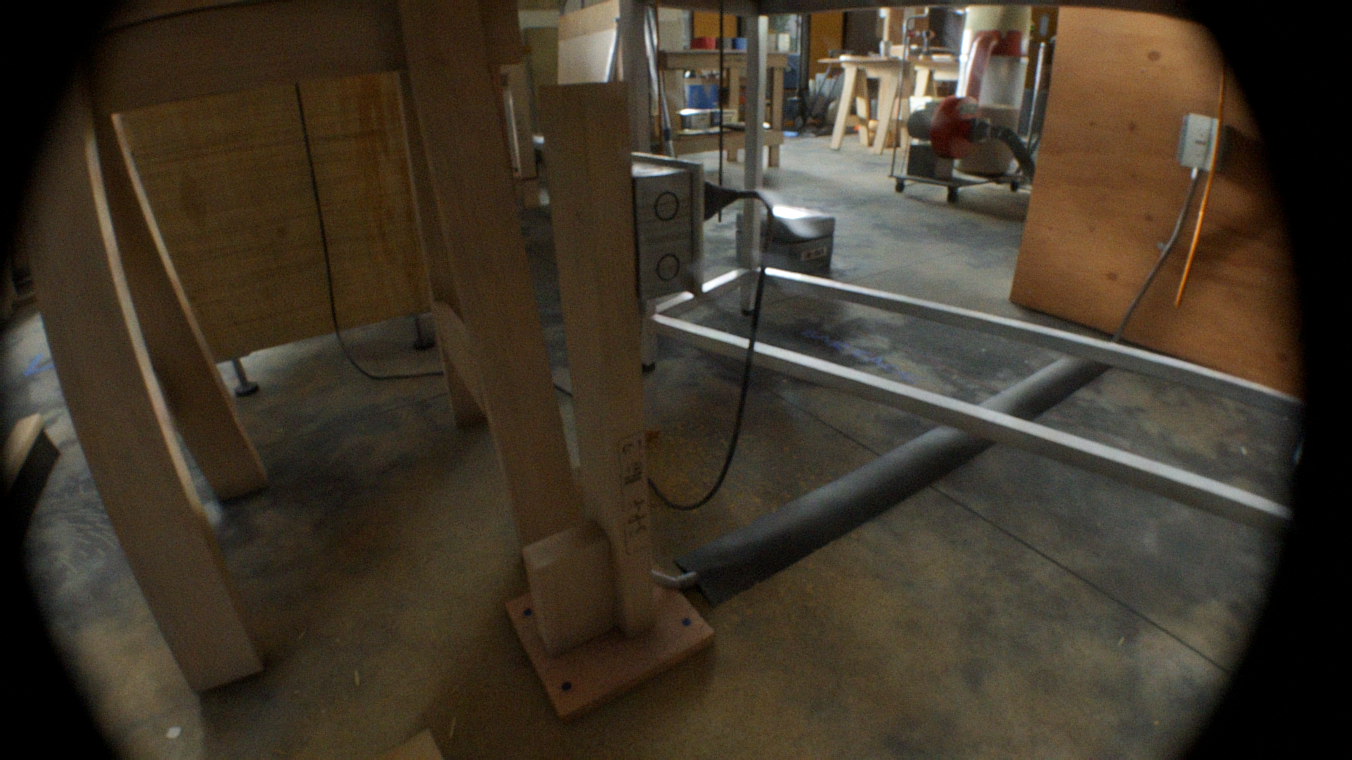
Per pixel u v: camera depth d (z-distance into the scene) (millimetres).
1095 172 1311
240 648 617
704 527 854
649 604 657
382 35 637
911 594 722
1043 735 536
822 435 1059
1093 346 1048
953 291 1725
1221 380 905
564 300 540
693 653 664
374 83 1173
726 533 841
